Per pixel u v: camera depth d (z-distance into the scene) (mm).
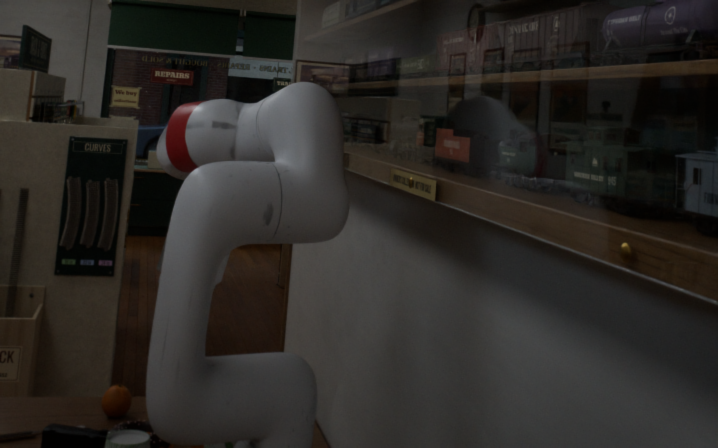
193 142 1022
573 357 746
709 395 570
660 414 619
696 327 590
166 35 8775
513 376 856
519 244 872
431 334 1094
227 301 6050
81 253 3230
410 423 1138
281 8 9090
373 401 1310
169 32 8784
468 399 959
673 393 607
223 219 855
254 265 7477
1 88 3247
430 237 1135
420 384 1115
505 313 888
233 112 1031
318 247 1806
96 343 3222
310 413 925
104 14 9270
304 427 917
